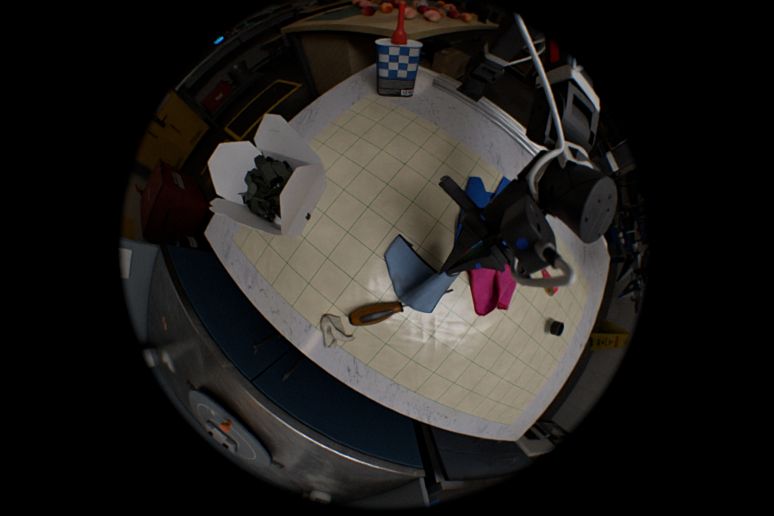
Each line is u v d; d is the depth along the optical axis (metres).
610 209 0.065
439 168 0.354
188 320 0.212
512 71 1.531
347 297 0.316
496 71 0.229
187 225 0.889
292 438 0.187
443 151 0.361
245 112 1.268
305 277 0.319
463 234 0.184
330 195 0.341
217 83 0.996
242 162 0.274
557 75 0.062
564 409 0.767
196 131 1.016
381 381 0.294
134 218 0.413
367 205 0.340
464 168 0.356
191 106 0.890
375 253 0.328
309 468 0.167
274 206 0.288
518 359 0.299
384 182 0.347
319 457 0.179
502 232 0.109
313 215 0.335
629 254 0.138
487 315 0.315
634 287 0.116
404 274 0.318
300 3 0.675
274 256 0.323
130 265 0.124
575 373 0.930
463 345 0.306
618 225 0.448
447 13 0.400
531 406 0.272
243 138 1.216
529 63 1.155
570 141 0.094
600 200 0.066
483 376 0.295
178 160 0.993
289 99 1.281
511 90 1.408
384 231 0.333
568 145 0.087
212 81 0.902
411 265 0.323
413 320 0.313
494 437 0.258
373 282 0.321
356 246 0.329
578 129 0.078
